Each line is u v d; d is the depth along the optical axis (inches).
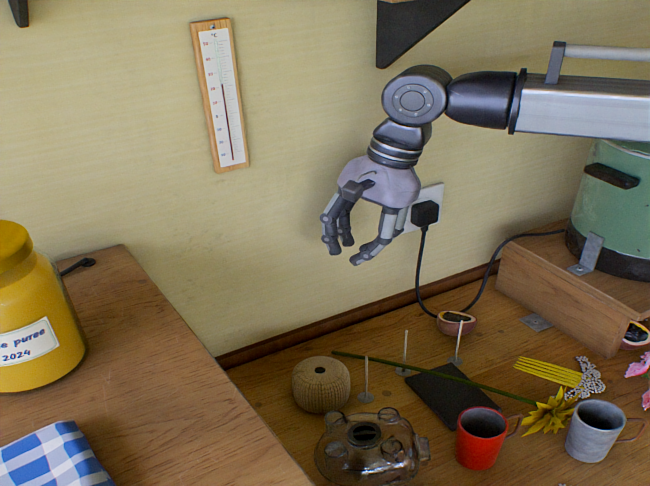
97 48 24.57
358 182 30.95
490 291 44.56
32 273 20.31
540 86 26.62
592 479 31.62
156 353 23.68
